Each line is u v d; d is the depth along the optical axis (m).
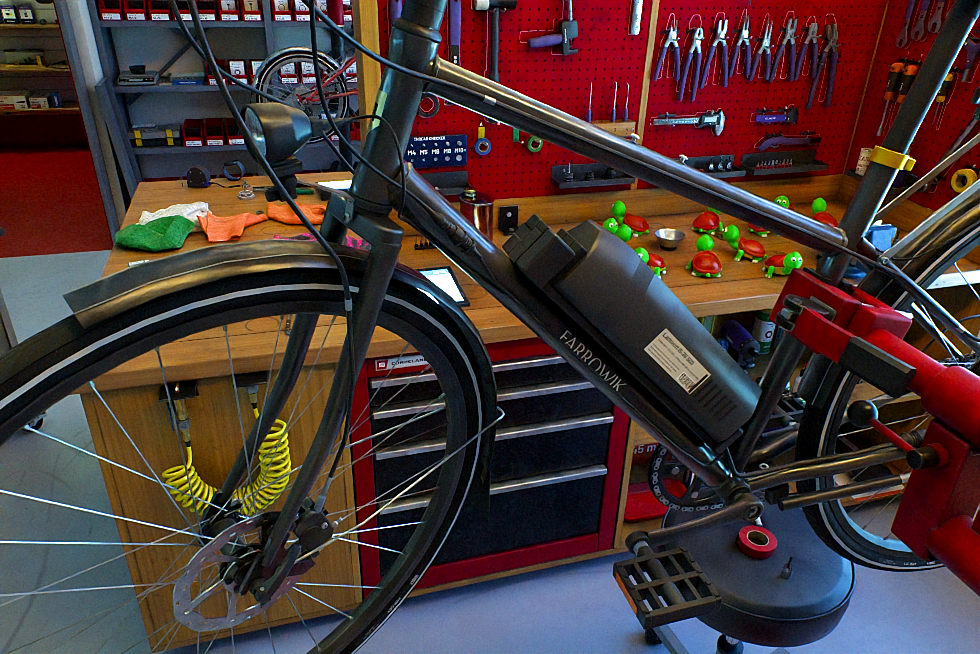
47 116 6.068
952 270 1.992
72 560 2.169
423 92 0.666
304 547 0.840
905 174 2.186
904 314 0.877
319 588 1.876
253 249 0.642
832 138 2.397
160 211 2.197
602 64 2.064
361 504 1.793
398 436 1.742
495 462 1.864
